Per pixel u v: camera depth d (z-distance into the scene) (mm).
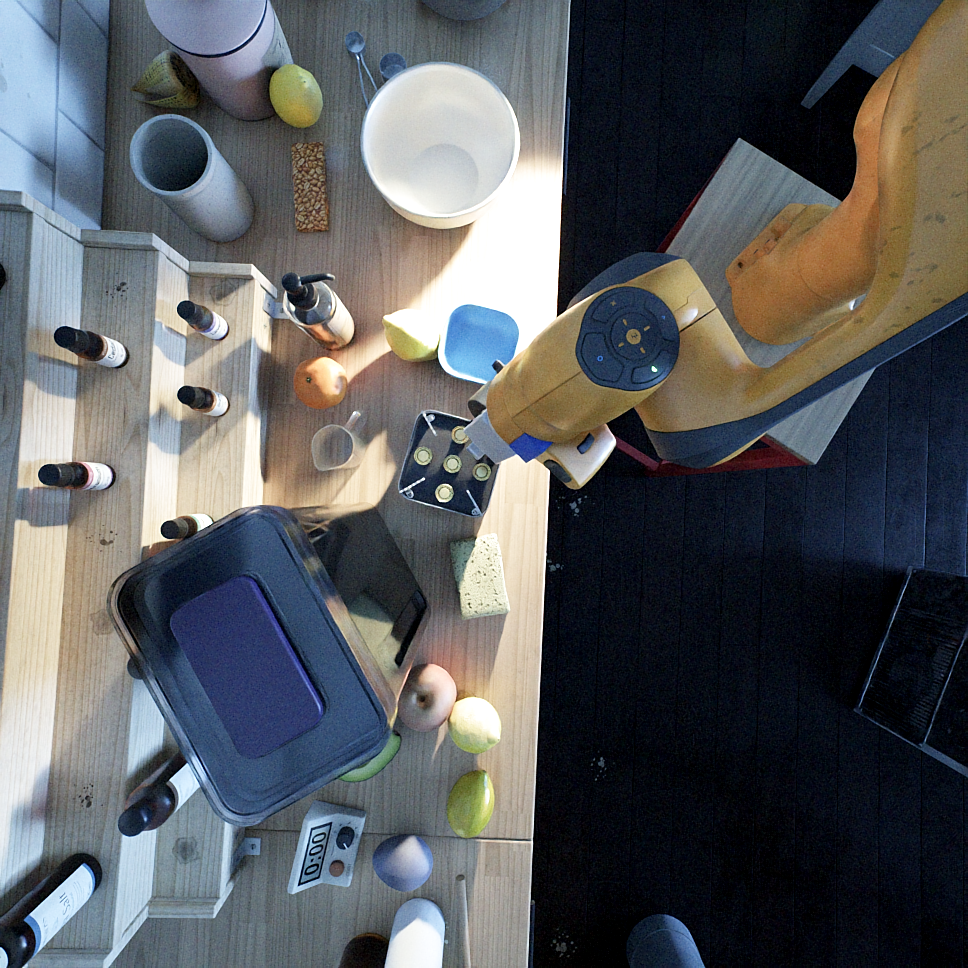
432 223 655
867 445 1627
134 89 698
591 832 1598
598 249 1627
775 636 1614
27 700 531
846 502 1623
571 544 1611
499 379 455
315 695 354
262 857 700
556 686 1604
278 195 714
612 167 1632
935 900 1606
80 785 565
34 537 528
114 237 563
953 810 1611
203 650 351
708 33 1642
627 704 1605
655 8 1641
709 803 1603
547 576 1609
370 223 715
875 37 1380
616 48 1638
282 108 660
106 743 566
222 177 623
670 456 429
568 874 1595
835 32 1646
